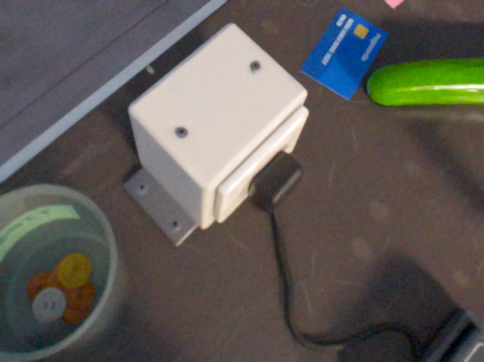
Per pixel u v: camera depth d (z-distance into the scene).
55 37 1.569
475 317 0.458
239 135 0.409
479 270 0.503
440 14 0.630
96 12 1.620
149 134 0.408
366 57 0.593
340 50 0.593
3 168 0.692
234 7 0.606
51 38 1.566
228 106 0.419
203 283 0.474
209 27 0.591
